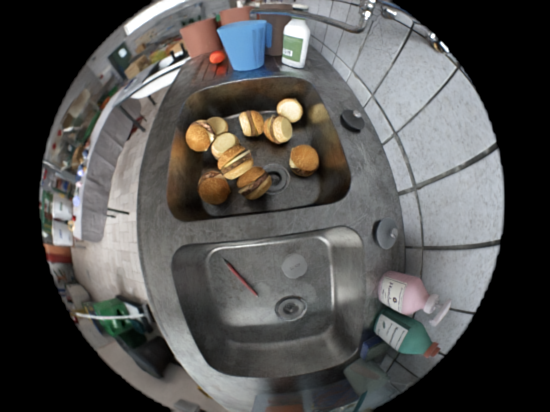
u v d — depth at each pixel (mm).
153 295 201
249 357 239
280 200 388
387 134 244
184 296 224
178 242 228
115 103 661
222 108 400
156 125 284
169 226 233
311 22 273
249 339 303
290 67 335
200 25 241
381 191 249
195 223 235
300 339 300
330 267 349
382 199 246
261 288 342
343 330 258
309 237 367
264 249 362
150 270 213
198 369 154
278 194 392
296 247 364
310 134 405
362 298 214
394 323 135
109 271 1029
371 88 233
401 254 222
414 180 196
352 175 255
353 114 256
